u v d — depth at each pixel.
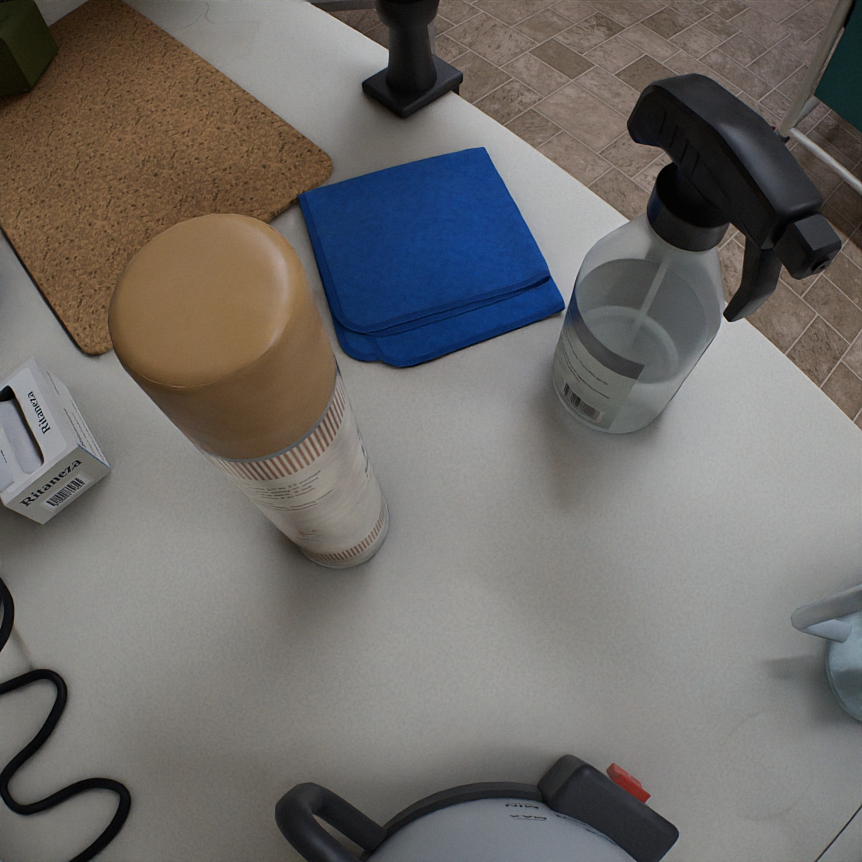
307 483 0.240
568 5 1.766
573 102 1.617
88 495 0.403
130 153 0.493
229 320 0.164
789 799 0.328
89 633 0.373
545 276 0.433
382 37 1.720
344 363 0.429
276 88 0.517
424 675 0.364
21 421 0.384
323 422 0.213
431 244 0.452
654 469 0.401
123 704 0.359
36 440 0.380
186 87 0.516
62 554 0.390
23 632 0.373
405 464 0.406
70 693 0.360
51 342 0.442
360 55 0.527
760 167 0.203
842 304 1.407
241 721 0.356
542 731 0.352
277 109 0.508
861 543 0.379
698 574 0.378
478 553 0.387
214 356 0.160
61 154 0.498
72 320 0.441
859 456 0.399
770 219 0.203
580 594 0.377
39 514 0.386
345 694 0.361
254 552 0.390
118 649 0.370
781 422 0.409
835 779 0.330
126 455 0.412
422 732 0.353
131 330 0.164
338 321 0.437
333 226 0.459
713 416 0.411
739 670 0.358
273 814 0.337
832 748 0.337
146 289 0.168
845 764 0.332
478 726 0.354
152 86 0.520
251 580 0.384
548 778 0.322
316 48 0.533
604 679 0.360
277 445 0.201
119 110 0.512
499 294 0.438
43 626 0.374
